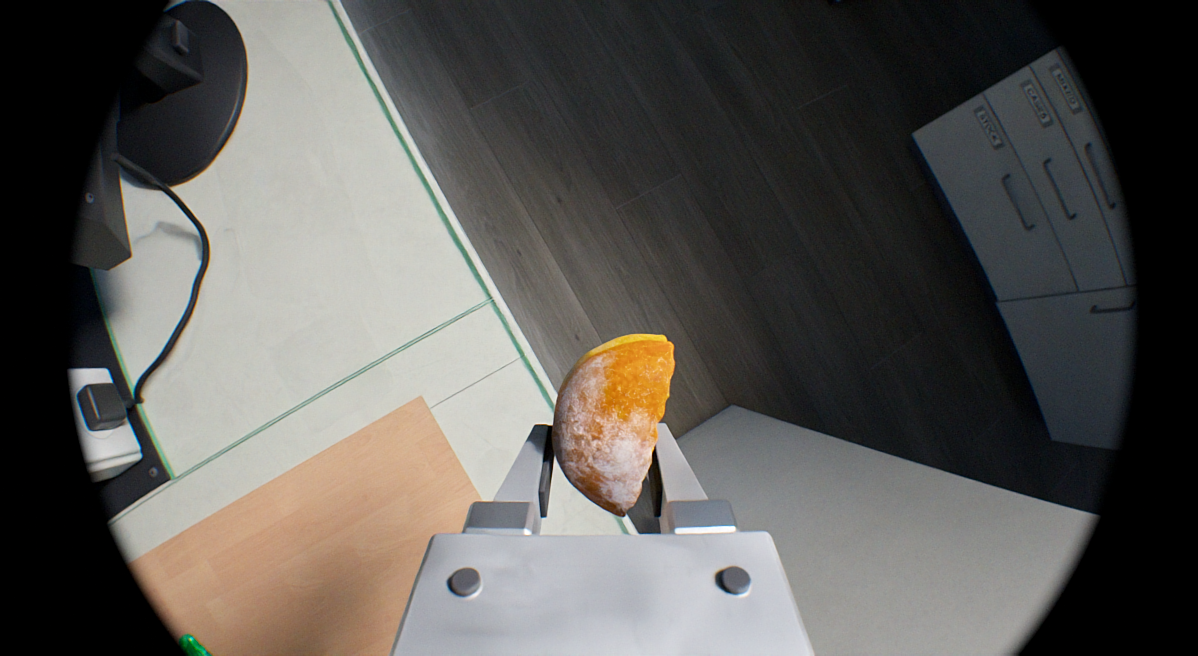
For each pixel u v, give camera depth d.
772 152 1.440
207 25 0.372
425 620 0.083
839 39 1.498
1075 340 1.169
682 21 1.437
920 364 1.452
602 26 1.407
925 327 1.462
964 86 1.549
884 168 1.482
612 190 1.376
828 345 1.419
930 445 1.439
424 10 1.350
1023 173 1.106
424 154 1.324
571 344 1.335
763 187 1.429
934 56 1.542
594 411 0.132
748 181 1.425
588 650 0.078
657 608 0.086
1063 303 1.163
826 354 1.417
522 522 0.114
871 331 1.439
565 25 1.394
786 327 1.408
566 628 0.082
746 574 0.090
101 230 0.231
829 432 1.402
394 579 0.375
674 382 1.360
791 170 1.443
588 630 0.082
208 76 0.368
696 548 0.098
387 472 0.381
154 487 0.360
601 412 0.132
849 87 1.488
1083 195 0.967
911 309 1.460
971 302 1.489
